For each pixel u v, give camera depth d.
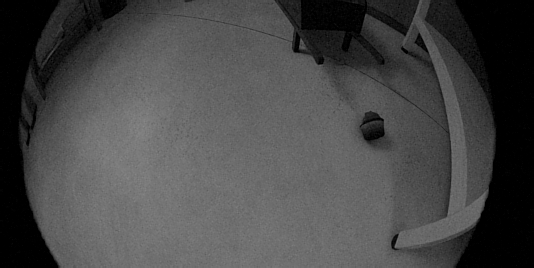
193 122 0.456
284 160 0.418
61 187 0.341
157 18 0.722
